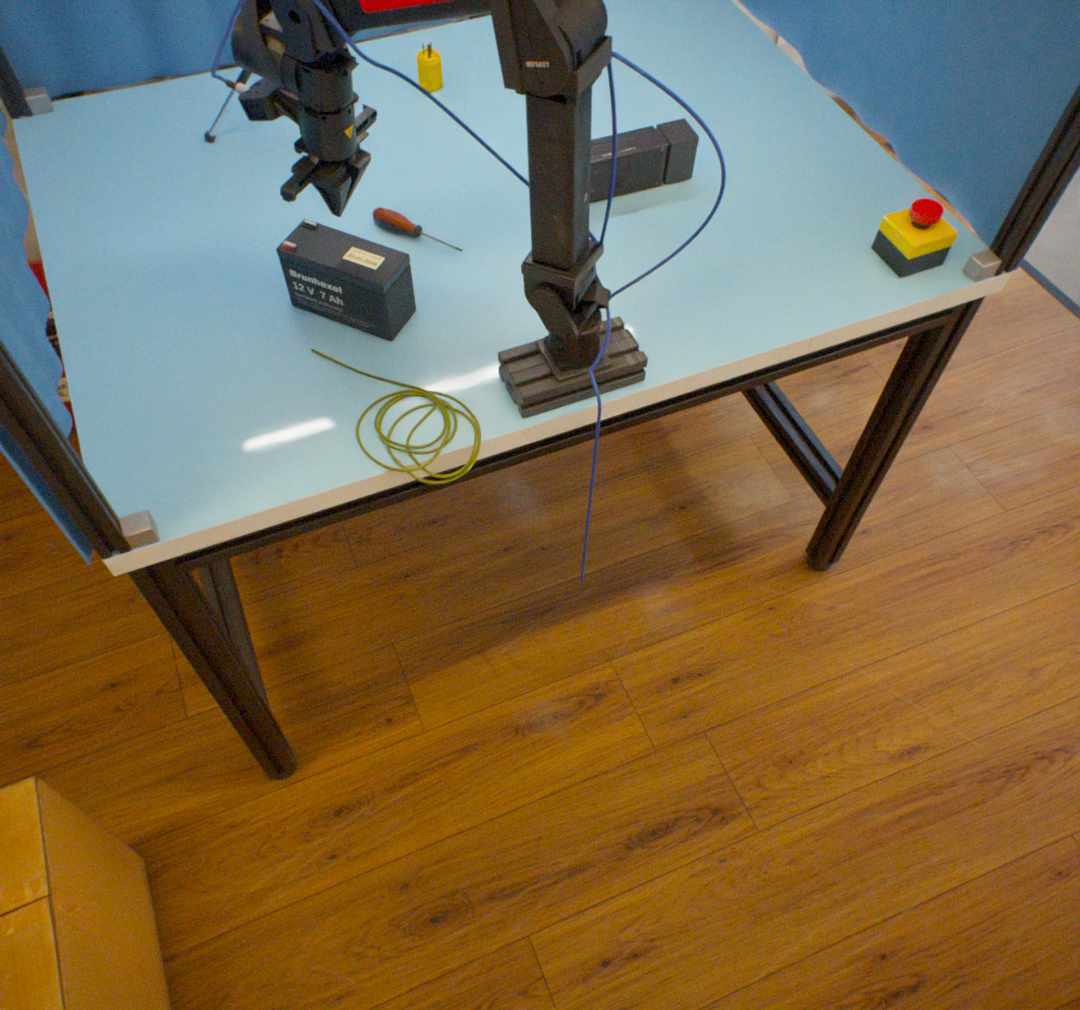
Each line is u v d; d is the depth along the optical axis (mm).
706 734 1696
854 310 1216
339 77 937
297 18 895
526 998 1454
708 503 1989
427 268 1256
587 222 968
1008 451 2076
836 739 1694
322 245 1139
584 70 803
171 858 1568
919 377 1409
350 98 969
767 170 1382
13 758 1664
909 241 1211
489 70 1526
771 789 1641
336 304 1166
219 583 1622
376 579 1875
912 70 1337
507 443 1110
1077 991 1476
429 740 1685
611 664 1773
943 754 1682
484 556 1908
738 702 1732
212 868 1559
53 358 1121
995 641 1811
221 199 1333
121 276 1240
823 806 1626
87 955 1188
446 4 805
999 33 1184
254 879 1549
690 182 1365
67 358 1155
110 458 1068
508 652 1785
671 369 1155
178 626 1155
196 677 1752
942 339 1346
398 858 1569
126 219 1305
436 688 1742
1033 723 1718
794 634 1814
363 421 1103
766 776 1654
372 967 1477
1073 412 2141
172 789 1633
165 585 1099
